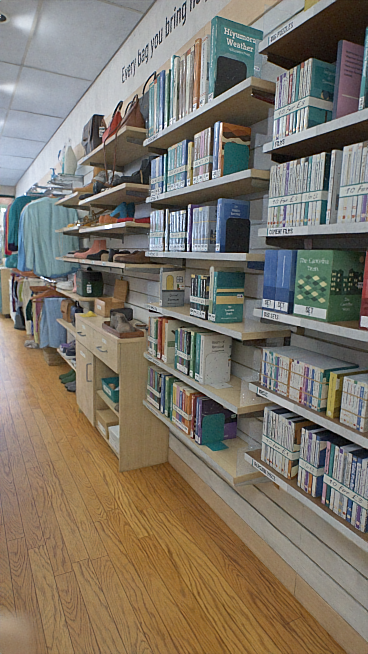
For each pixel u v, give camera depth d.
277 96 1.261
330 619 1.415
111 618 1.459
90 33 2.843
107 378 2.812
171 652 1.342
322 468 1.207
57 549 1.788
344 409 1.098
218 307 1.605
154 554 1.777
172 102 1.798
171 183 1.888
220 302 1.605
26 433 2.908
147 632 1.410
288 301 1.263
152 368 2.207
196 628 1.431
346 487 1.105
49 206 3.993
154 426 2.484
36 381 4.066
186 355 1.836
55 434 2.907
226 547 1.833
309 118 1.160
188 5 2.124
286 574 1.610
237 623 1.455
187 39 2.149
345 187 1.051
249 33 1.534
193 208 1.745
